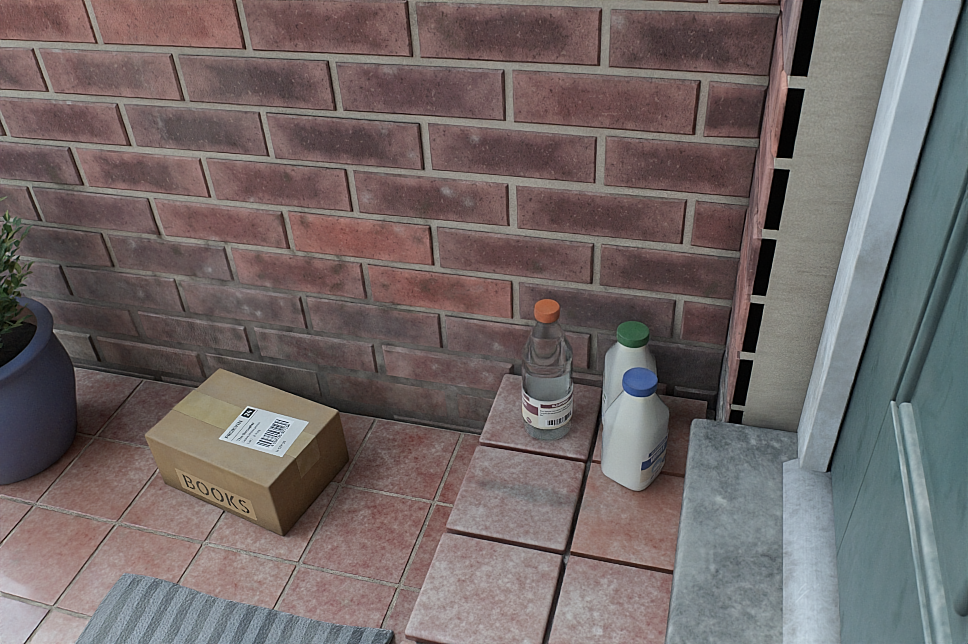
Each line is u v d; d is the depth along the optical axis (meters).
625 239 1.065
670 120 0.949
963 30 0.566
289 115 1.084
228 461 1.181
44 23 1.101
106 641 1.073
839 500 0.787
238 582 1.148
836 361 0.771
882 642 0.572
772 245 0.794
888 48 0.660
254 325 1.349
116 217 1.280
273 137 1.110
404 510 1.236
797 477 0.854
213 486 1.218
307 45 1.015
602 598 0.935
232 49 1.051
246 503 1.198
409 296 1.217
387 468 1.305
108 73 1.120
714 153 0.959
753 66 0.887
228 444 1.208
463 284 1.176
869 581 0.632
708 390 1.177
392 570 1.152
